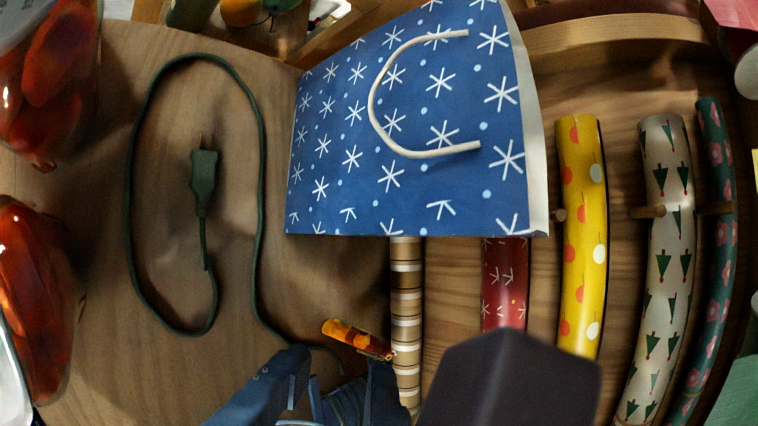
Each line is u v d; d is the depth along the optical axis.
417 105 0.177
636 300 0.215
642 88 0.204
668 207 0.161
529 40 0.250
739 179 0.106
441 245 0.386
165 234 0.184
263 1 0.524
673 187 0.156
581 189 0.226
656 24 0.140
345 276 0.336
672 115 0.149
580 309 0.221
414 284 0.374
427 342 0.396
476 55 0.149
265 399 0.127
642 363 0.167
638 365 0.172
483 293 0.295
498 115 0.139
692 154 0.166
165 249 0.183
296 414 0.263
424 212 0.166
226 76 0.223
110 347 0.133
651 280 0.179
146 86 0.165
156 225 0.178
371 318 0.369
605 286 0.220
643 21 0.152
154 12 0.297
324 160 0.239
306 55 0.546
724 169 0.112
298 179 0.263
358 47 0.223
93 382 0.109
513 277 0.269
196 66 0.198
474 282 0.351
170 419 0.158
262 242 0.253
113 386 0.125
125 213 0.155
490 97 0.143
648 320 0.174
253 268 0.240
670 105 0.180
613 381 0.217
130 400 0.133
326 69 0.254
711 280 0.130
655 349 0.156
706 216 0.155
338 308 0.324
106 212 0.145
